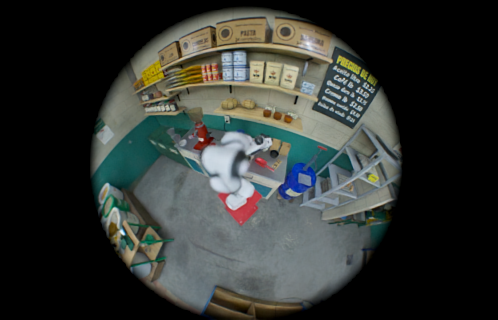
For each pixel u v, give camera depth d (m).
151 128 1.756
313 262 0.976
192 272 0.888
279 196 1.649
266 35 0.322
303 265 0.976
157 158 2.202
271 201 1.691
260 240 1.294
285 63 0.532
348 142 0.766
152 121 1.714
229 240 1.284
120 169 1.166
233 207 0.861
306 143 1.094
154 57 0.575
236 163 0.311
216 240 1.269
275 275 0.929
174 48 0.399
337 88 0.482
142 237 0.854
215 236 1.306
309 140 1.042
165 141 1.549
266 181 1.122
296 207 1.609
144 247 0.759
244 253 1.167
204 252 1.128
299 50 0.301
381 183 0.488
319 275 0.799
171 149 1.549
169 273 0.779
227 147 0.369
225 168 0.321
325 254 1.018
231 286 0.819
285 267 0.998
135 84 0.837
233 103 0.918
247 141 0.459
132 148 1.394
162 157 2.240
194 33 0.306
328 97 0.583
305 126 0.931
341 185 0.764
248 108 0.931
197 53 0.442
